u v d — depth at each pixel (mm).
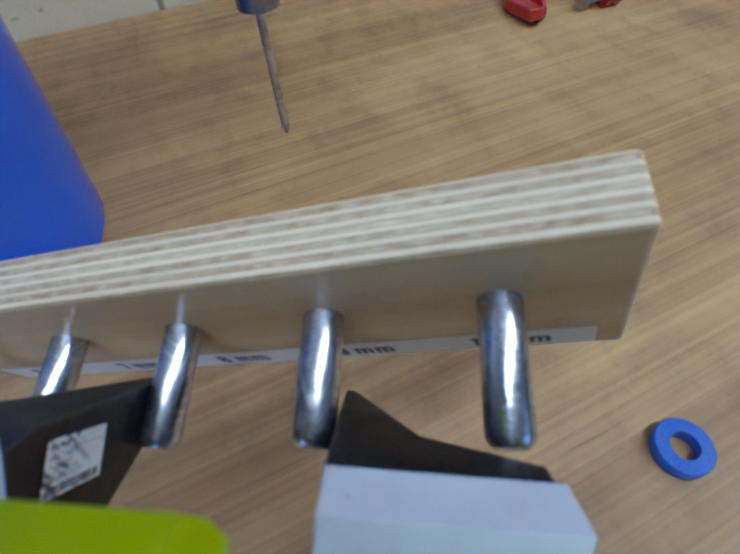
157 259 108
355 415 105
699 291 260
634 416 217
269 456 210
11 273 125
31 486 79
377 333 126
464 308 108
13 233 223
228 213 307
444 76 407
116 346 146
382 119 369
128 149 353
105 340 141
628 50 427
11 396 230
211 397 228
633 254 83
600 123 359
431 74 409
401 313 112
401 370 234
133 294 108
